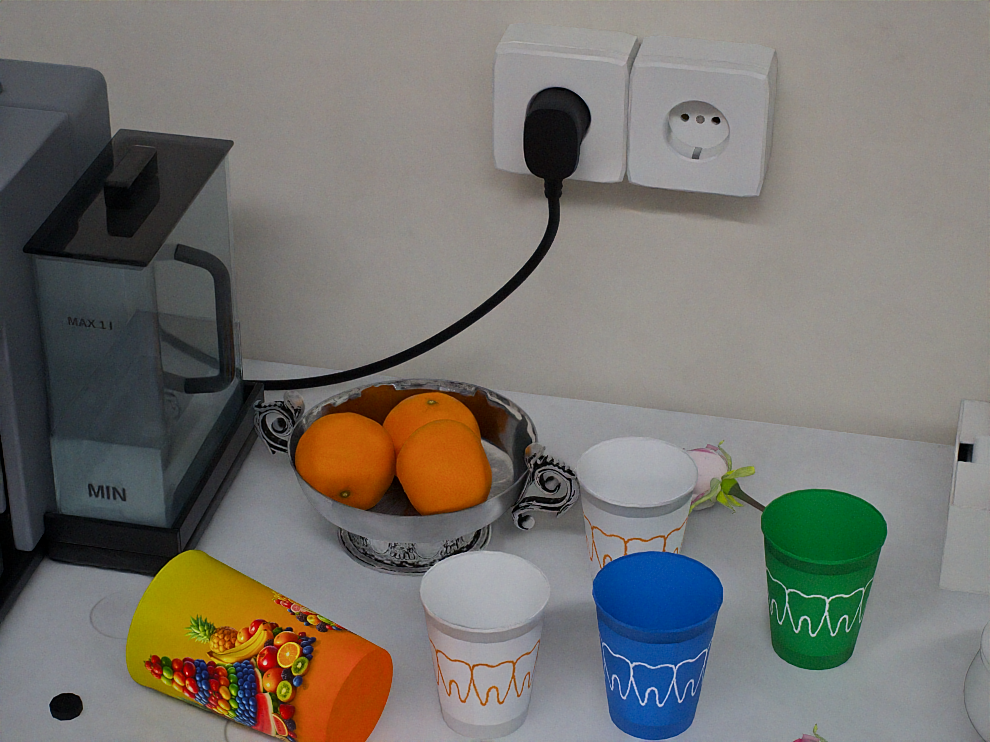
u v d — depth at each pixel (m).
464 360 1.611
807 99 1.457
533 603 1.297
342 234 1.580
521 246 1.555
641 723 1.291
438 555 1.430
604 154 1.459
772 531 1.348
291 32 1.511
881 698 1.330
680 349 1.569
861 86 1.445
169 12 1.523
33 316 1.362
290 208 1.579
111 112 1.571
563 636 1.376
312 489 1.388
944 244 1.487
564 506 1.410
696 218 1.516
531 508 1.418
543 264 1.558
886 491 1.502
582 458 1.383
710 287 1.540
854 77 1.443
